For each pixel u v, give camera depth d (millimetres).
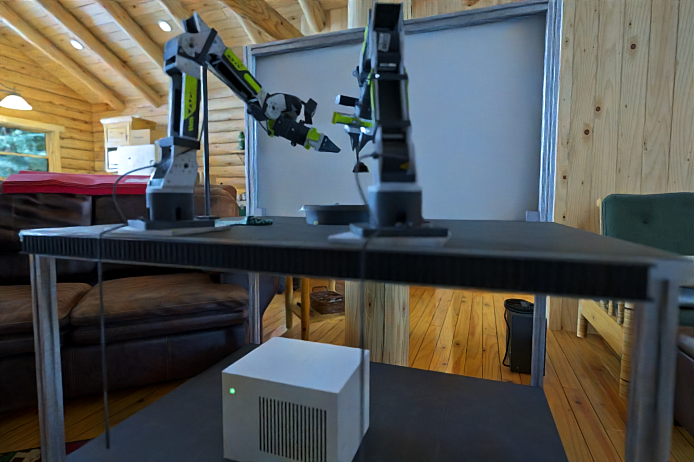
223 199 2279
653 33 2234
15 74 5688
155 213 769
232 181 5828
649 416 462
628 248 535
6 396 1426
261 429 885
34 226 1831
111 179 2211
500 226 1005
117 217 2005
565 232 813
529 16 1258
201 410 1139
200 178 5079
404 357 1727
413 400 1199
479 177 1351
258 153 1656
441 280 498
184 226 768
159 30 4921
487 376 1848
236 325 1804
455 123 1367
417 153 1420
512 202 1320
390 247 549
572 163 2427
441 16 1320
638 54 2266
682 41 2189
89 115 6763
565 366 1964
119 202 2024
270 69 1607
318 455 837
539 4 1224
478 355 2102
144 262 673
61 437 890
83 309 1497
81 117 6636
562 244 583
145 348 1624
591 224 2412
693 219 1949
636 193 2317
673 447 1317
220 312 1718
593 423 1458
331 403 817
